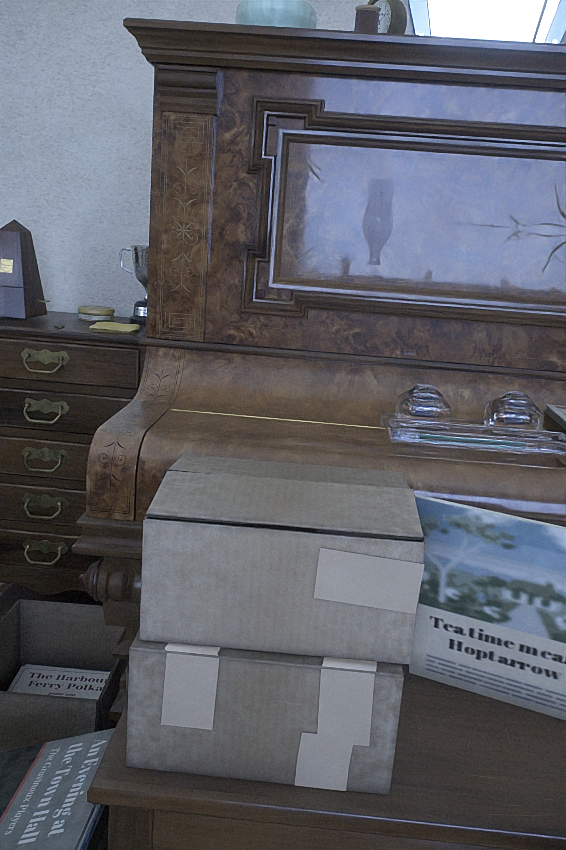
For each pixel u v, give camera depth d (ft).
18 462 6.068
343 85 3.899
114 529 3.396
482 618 2.738
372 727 2.364
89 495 3.404
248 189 4.049
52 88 6.572
